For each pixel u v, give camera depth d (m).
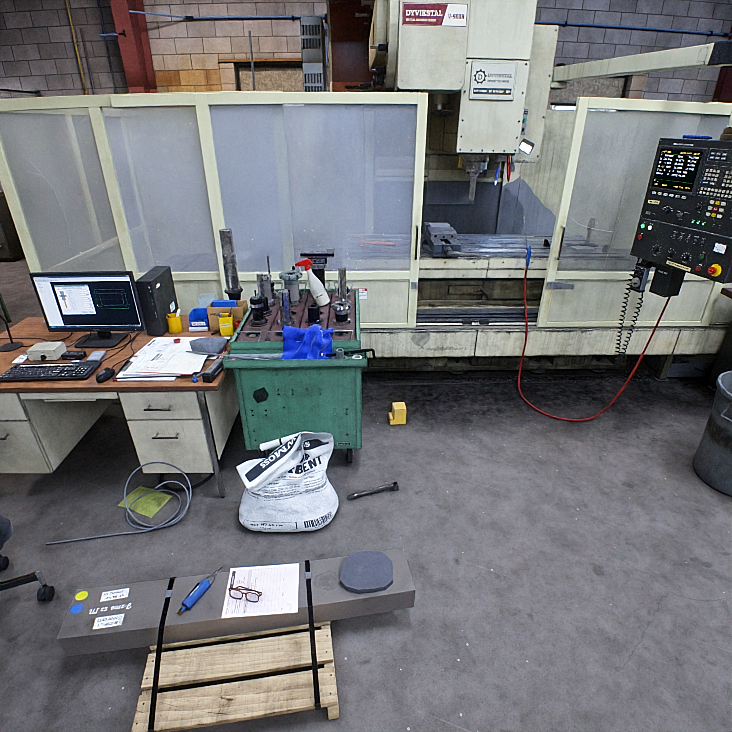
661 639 1.737
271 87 6.535
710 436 2.471
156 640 1.602
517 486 2.529
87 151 6.805
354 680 1.620
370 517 2.327
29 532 2.203
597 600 1.898
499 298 3.500
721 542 2.157
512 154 3.302
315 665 1.518
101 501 2.405
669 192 2.378
